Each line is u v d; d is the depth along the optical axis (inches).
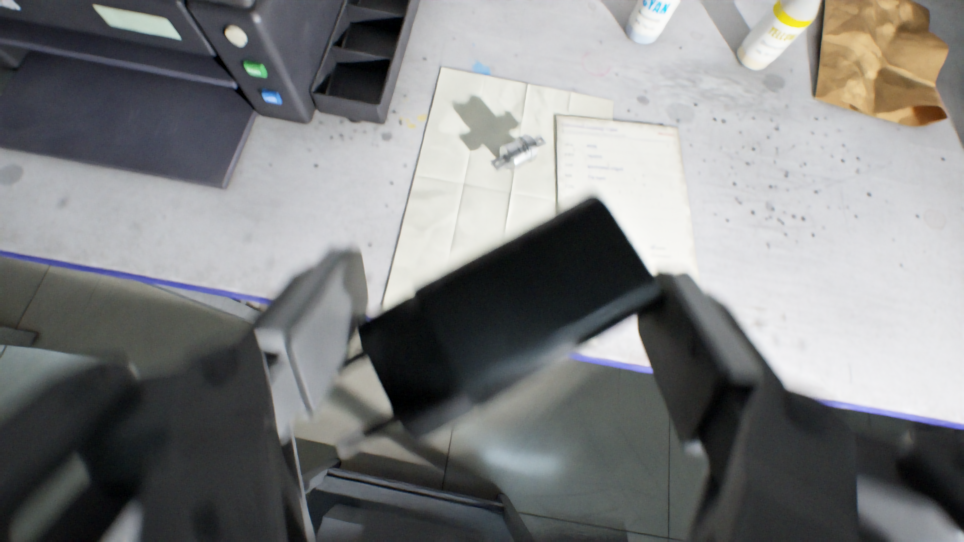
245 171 15.92
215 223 15.16
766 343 15.36
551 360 3.34
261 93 14.70
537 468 40.81
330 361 3.44
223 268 14.66
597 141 17.54
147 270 14.43
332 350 3.47
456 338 3.37
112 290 43.04
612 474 41.18
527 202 16.40
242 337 2.68
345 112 16.42
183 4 11.85
